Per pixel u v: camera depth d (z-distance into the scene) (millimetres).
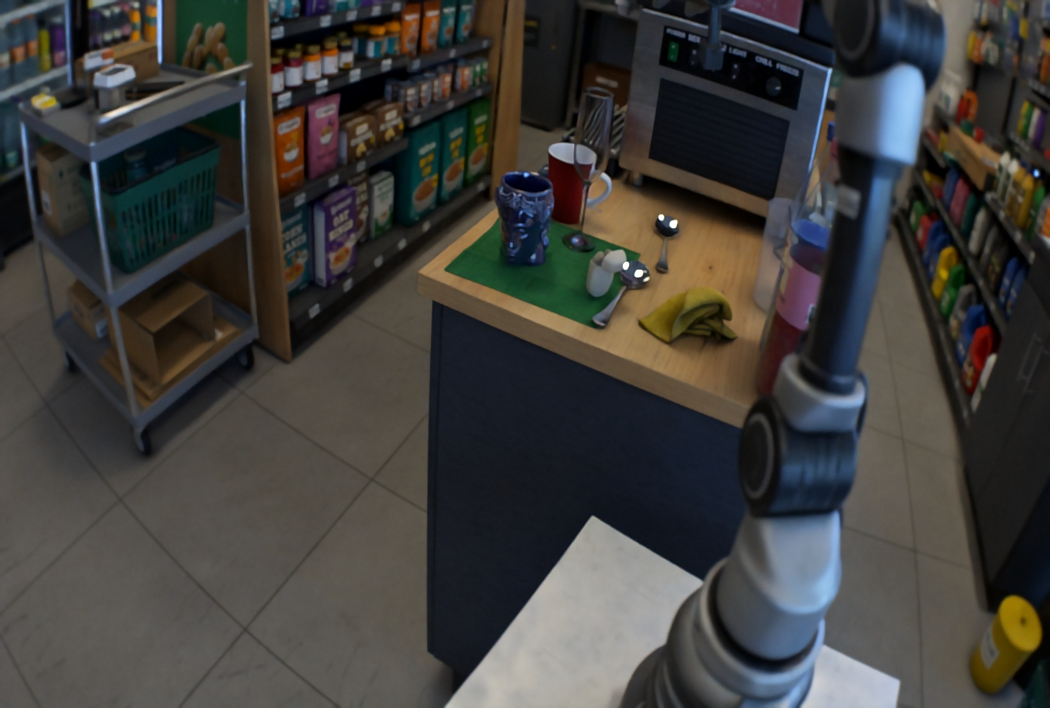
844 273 361
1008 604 1290
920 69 311
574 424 882
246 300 2135
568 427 888
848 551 1764
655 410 820
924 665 1381
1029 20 2740
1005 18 2949
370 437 1934
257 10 1693
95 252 1537
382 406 2061
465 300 878
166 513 1490
